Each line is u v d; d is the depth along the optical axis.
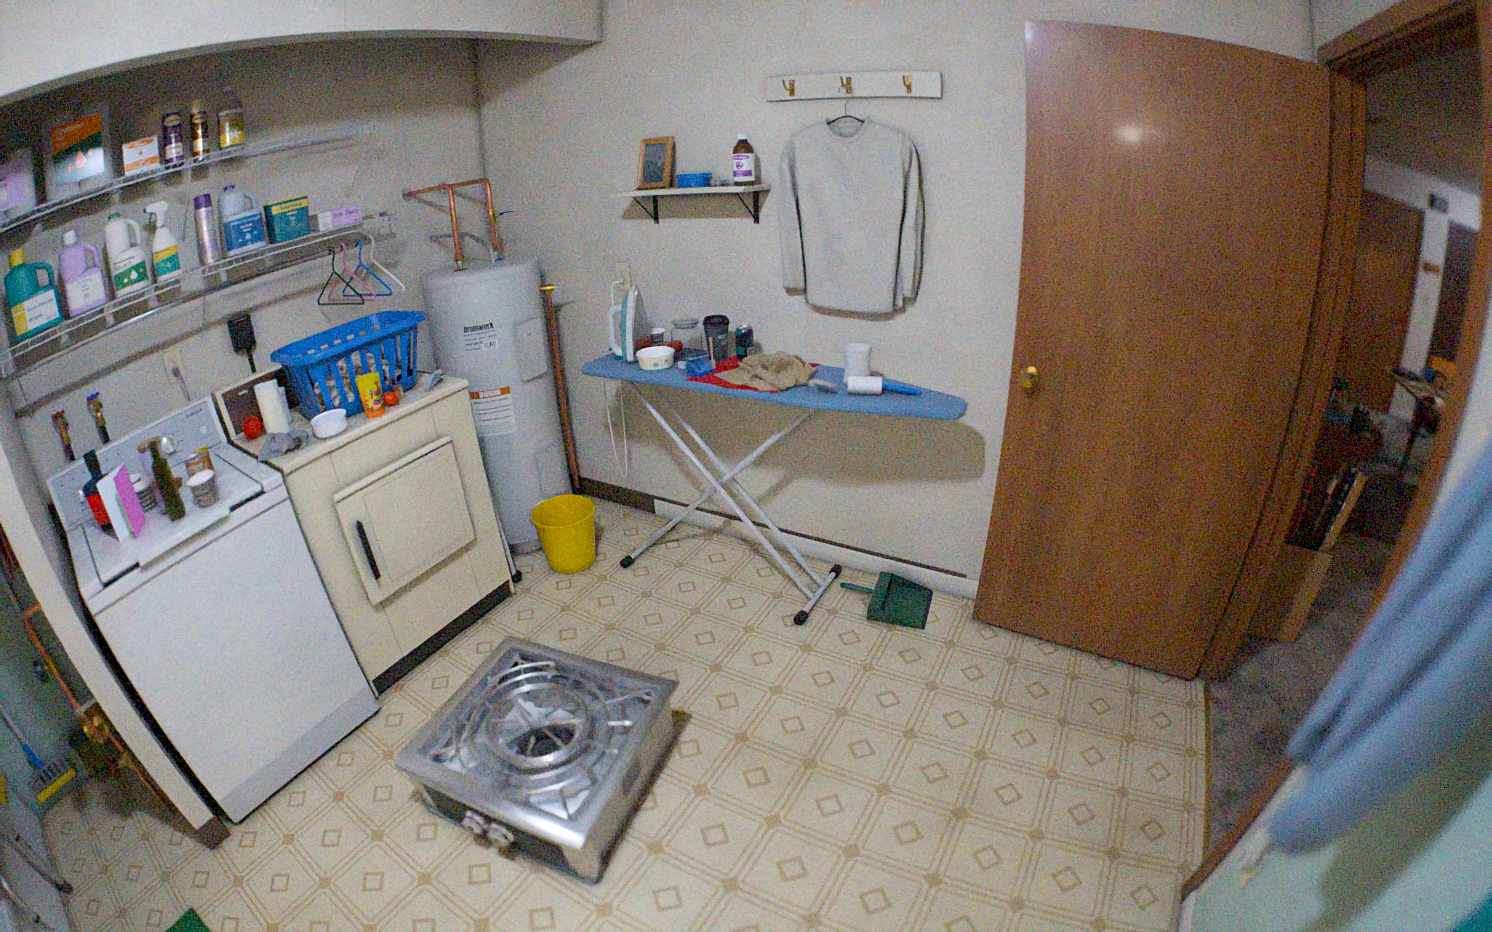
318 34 1.208
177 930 1.030
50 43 0.554
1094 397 1.737
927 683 2.043
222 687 1.379
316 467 1.642
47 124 0.859
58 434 1.286
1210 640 1.826
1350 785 0.425
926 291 2.016
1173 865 1.297
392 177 2.285
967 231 1.859
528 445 2.671
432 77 2.271
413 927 1.254
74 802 1.274
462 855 1.475
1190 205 1.349
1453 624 0.361
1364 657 0.515
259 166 1.744
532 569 2.702
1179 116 1.255
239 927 1.118
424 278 2.357
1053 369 1.775
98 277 1.206
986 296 1.923
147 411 1.599
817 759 1.796
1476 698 0.320
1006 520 2.066
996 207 1.779
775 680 2.098
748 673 2.132
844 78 1.791
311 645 1.656
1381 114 2.109
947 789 1.659
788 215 2.068
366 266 2.238
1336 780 0.440
